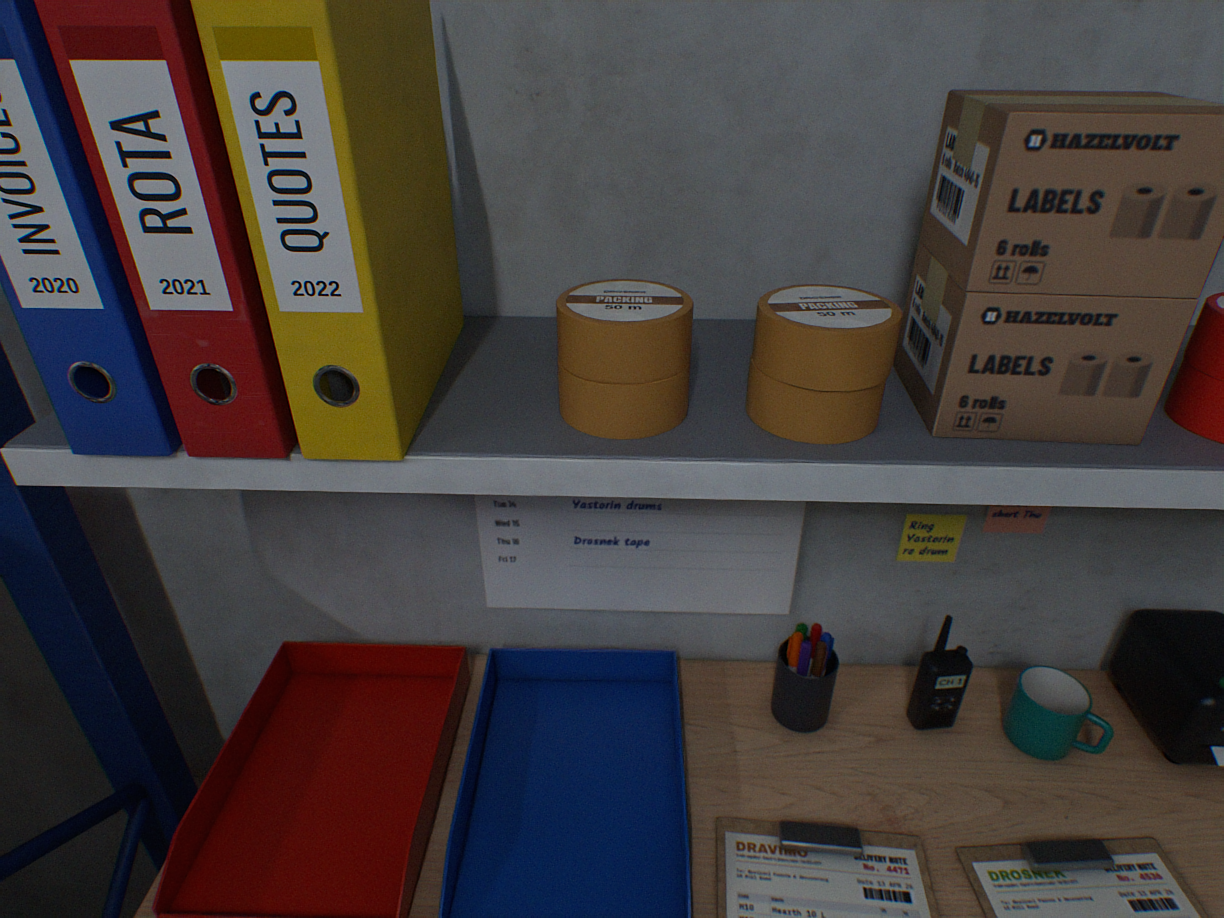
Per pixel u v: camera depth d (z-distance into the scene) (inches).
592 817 34.95
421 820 33.04
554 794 35.96
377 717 39.80
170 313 20.70
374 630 43.91
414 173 24.35
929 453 23.25
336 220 19.24
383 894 31.94
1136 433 23.43
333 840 33.98
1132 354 22.17
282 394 22.74
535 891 32.05
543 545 39.75
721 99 29.05
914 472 22.84
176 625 44.26
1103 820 35.00
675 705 38.46
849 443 23.77
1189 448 23.52
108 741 40.03
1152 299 21.34
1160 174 19.68
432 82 26.86
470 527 39.88
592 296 24.19
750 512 38.23
